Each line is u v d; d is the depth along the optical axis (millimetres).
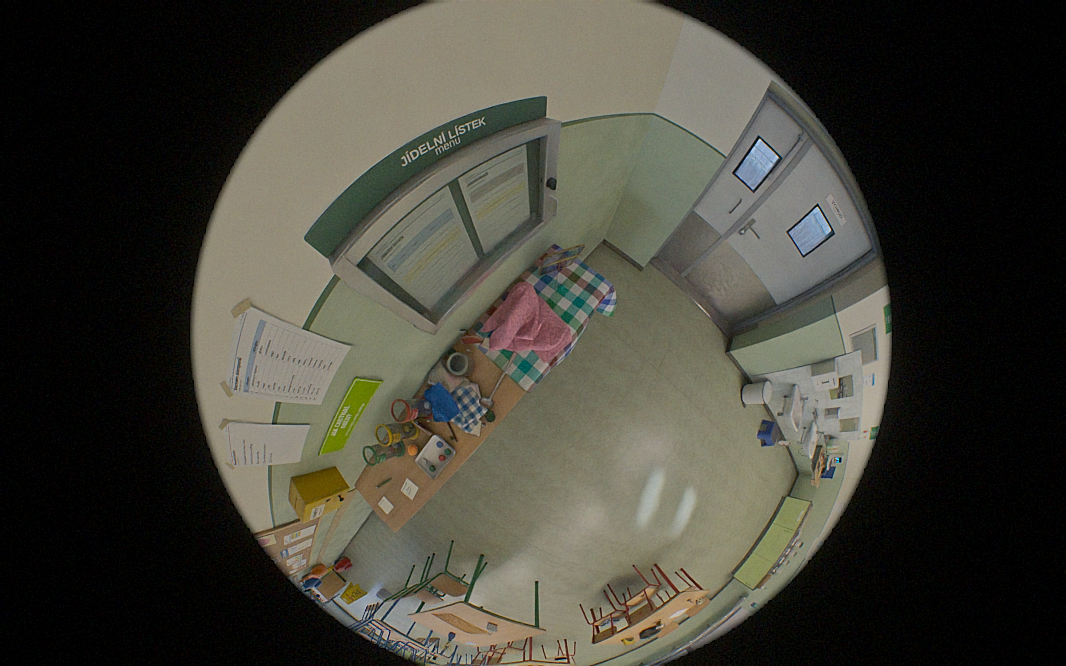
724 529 1009
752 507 1030
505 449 1419
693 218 1249
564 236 1017
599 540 1166
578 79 229
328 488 293
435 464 676
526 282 833
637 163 974
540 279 901
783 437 1255
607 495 1311
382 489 610
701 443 1407
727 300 1540
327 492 275
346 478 504
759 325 1250
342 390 360
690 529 1108
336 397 345
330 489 298
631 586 887
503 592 903
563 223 889
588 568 1048
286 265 118
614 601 797
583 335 1670
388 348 469
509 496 1305
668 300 1784
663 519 1195
